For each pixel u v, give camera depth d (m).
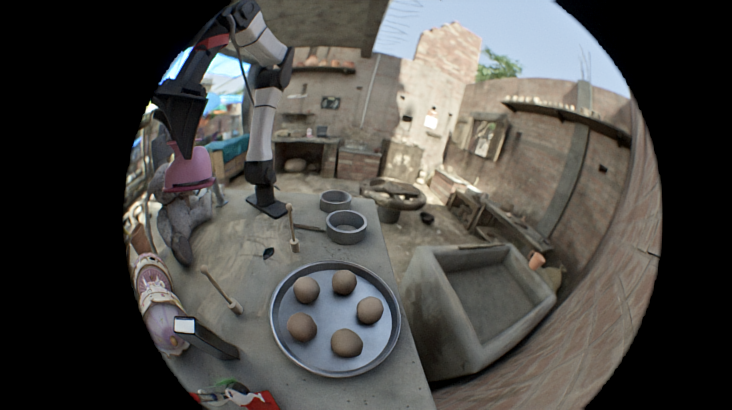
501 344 0.390
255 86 0.188
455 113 3.279
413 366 0.155
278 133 2.329
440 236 2.049
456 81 2.770
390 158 3.268
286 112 2.448
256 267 0.218
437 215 2.589
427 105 3.080
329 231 0.341
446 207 3.009
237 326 0.114
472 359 0.358
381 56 2.213
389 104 2.936
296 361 0.110
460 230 2.325
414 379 0.136
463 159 3.228
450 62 2.445
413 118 3.218
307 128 2.810
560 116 0.903
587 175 0.789
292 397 0.071
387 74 2.508
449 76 2.678
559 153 1.158
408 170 3.506
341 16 0.844
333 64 1.981
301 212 0.407
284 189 2.178
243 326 0.121
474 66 2.496
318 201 0.480
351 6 0.634
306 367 0.108
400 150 3.212
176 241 0.084
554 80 0.778
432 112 3.194
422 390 0.121
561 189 1.169
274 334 0.127
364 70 2.363
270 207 0.368
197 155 0.078
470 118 2.806
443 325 0.549
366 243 0.368
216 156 1.393
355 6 0.644
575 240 0.981
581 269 0.824
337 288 0.220
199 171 0.088
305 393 0.085
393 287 0.278
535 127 1.451
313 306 0.201
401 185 2.207
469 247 0.929
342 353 0.133
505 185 2.164
